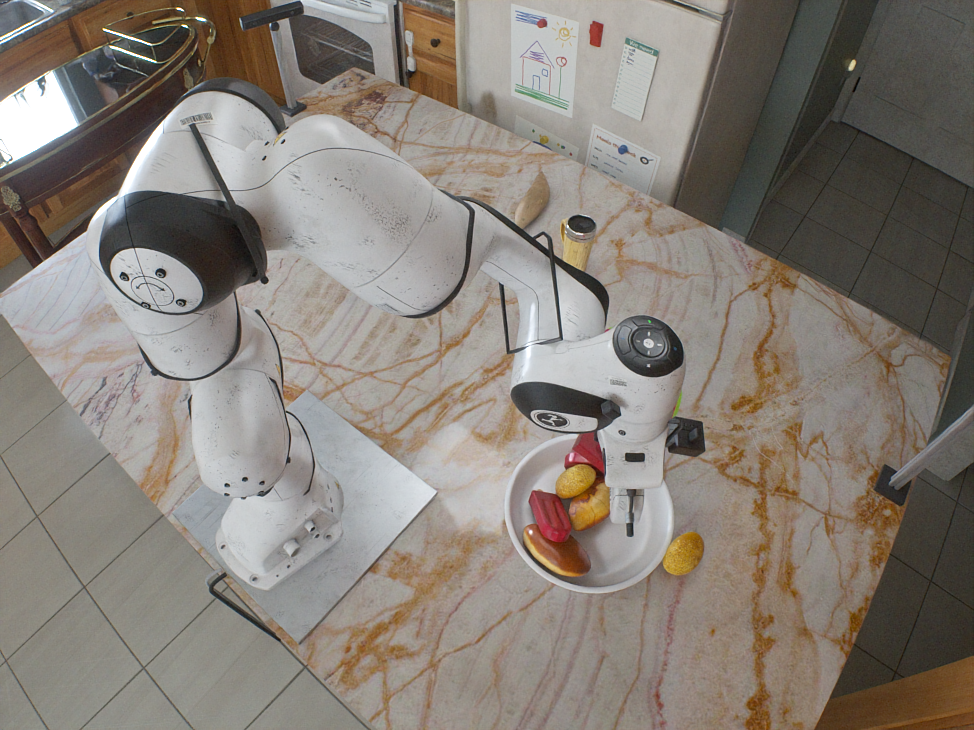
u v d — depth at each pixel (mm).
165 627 1593
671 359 568
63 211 2500
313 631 878
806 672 833
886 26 2640
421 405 1117
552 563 884
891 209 2695
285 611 887
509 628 885
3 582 1635
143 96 1798
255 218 418
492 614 898
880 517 978
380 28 2060
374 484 1015
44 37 2017
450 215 481
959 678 848
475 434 1082
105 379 1146
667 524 933
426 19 1948
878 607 1619
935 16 2447
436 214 465
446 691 831
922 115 2798
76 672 1498
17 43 1935
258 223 422
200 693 1492
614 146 1631
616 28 1389
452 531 976
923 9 2466
